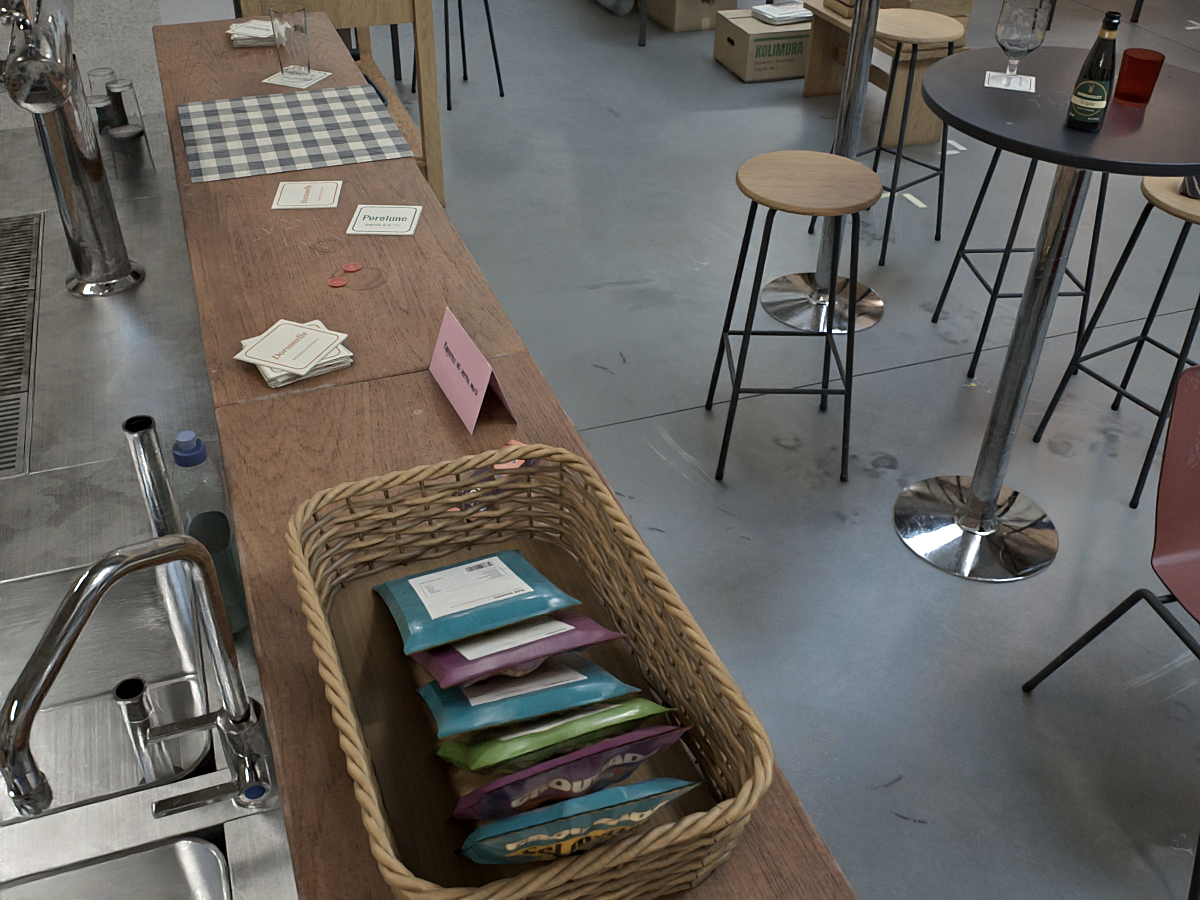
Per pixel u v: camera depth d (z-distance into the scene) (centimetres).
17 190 208.2
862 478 293.2
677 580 260.9
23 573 125.9
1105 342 351.6
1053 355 344.6
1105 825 209.4
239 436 117.2
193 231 155.4
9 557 128.0
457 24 608.7
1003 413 254.3
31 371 159.2
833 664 240.9
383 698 88.5
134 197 206.5
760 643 245.4
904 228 414.5
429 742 85.2
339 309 138.8
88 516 134.0
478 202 425.1
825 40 511.9
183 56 216.1
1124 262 272.6
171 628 135.8
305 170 172.9
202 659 117.2
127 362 161.4
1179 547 203.3
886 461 299.4
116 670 136.5
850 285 263.4
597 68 553.6
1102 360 342.9
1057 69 226.8
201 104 194.9
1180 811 212.1
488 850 64.2
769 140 481.6
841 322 355.5
